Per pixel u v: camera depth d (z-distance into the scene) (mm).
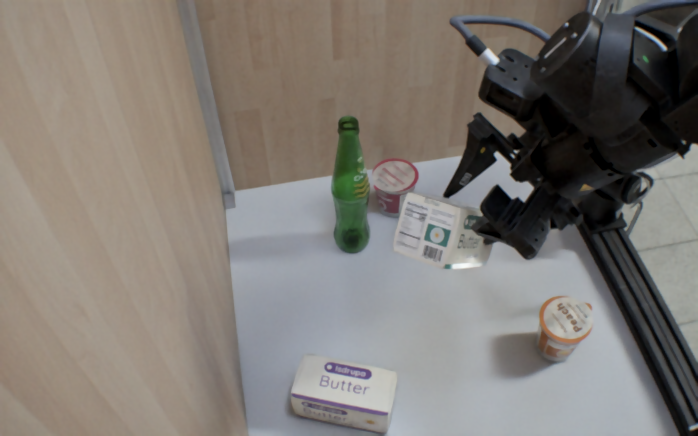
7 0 202
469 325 863
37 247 209
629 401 778
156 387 349
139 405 305
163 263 436
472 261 642
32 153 216
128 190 364
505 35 907
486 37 903
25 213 202
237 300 896
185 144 653
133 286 339
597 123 404
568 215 620
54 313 214
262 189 1039
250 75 872
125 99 389
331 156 1025
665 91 375
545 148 479
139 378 316
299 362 830
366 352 839
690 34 368
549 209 487
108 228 307
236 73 865
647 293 854
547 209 487
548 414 773
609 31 376
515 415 774
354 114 967
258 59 855
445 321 869
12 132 199
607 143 419
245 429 751
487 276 917
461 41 901
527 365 820
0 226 180
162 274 426
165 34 610
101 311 272
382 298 896
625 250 906
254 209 1011
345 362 762
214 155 945
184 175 611
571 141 452
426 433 762
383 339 852
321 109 946
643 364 813
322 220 993
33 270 202
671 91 380
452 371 818
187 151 661
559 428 759
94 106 312
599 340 841
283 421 775
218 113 911
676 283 1940
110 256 303
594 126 409
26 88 216
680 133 375
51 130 240
